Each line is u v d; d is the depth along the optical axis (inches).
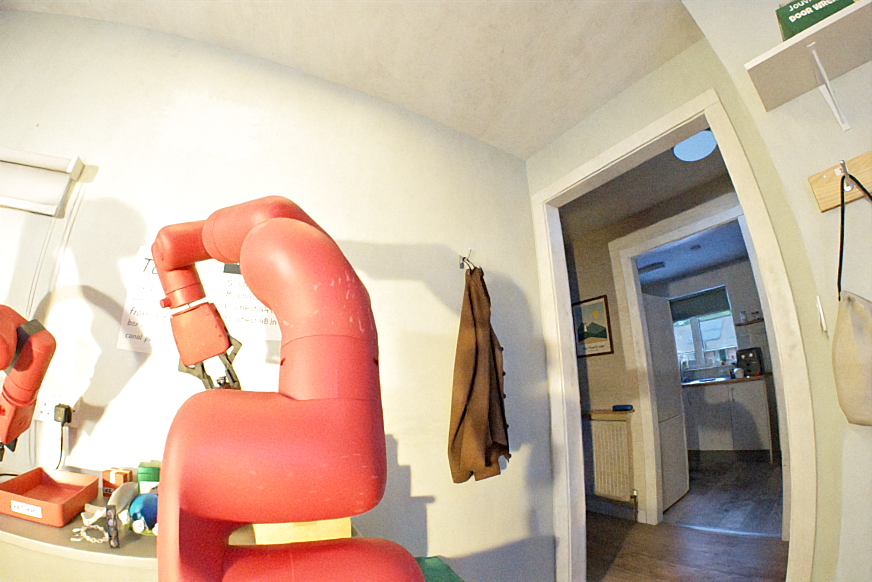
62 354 21.81
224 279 34.58
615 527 76.97
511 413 52.61
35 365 13.12
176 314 19.66
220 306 33.59
